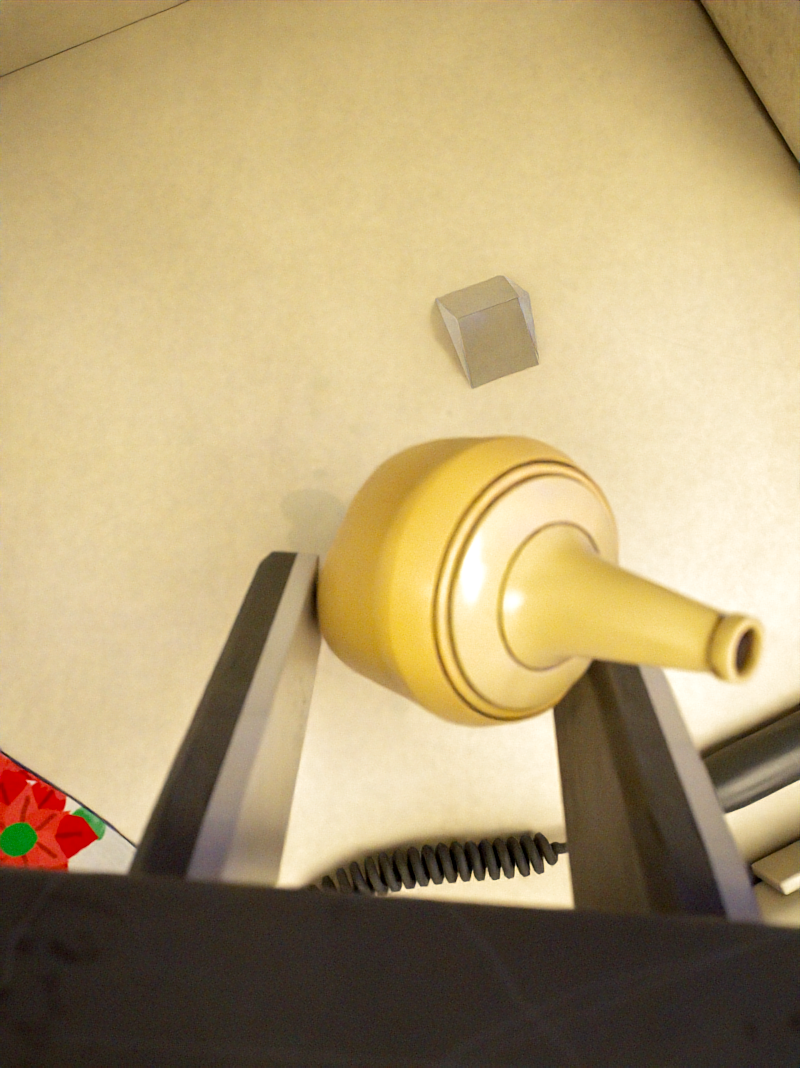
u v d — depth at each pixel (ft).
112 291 0.807
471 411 0.783
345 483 0.772
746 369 0.788
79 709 0.737
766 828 0.716
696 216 0.816
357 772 0.726
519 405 0.784
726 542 0.760
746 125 0.833
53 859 0.711
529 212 0.818
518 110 0.838
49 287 0.808
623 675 0.288
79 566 0.760
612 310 0.800
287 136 0.835
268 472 0.774
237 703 0.262
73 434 0.782
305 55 0.851
